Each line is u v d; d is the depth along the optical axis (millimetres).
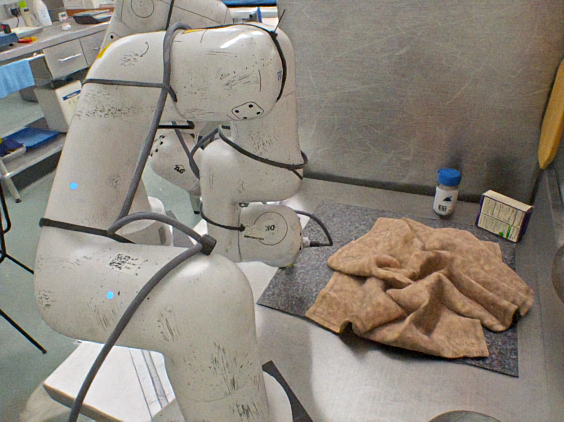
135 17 537
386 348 601
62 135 2931
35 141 2875
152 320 277
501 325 607
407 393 540
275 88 353
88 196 328
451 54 768
